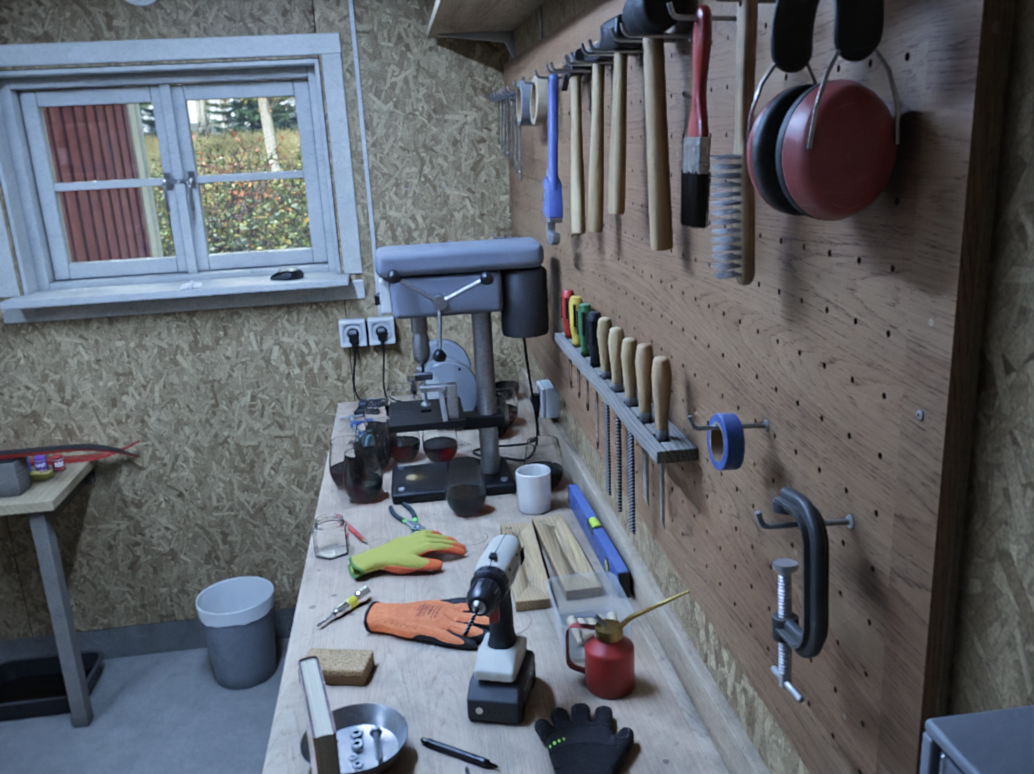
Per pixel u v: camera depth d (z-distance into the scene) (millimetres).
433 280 2030
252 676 2962
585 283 1796
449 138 2865
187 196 2942
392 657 1494
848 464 761
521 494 2019
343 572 1800
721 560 1111
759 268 914
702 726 1282
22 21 2619
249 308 2926
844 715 810
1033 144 550
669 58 1146
